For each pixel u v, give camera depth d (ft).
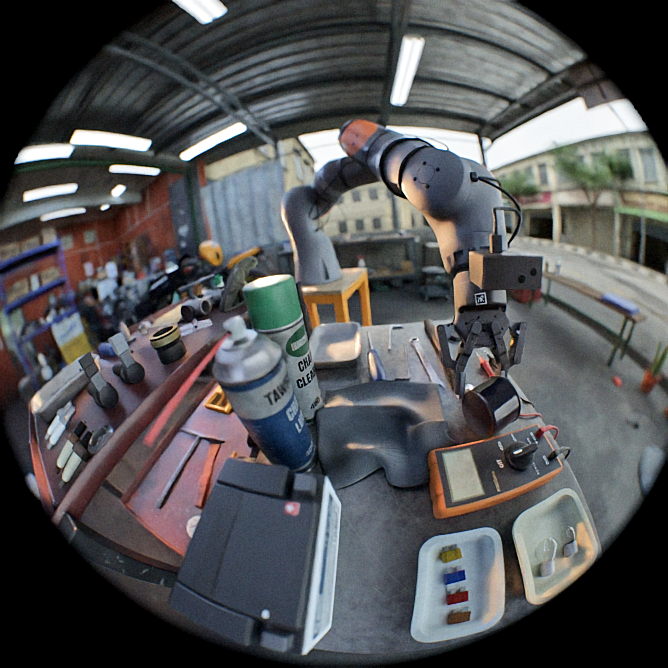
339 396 1.054
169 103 3.273
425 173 0.698
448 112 6.444
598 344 2.843
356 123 1.254
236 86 4.011
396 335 1.602
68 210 4.100
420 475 0.545
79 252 7.881
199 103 4.186
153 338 0.641
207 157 9.437
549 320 4.750
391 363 1.278
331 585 0.210
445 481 0.454
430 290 8.303
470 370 1.061
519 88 2.664
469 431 0.699
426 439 0.644
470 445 0.547
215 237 11.538
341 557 0.330
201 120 5.431
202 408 1.743
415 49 2.295
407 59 2.860
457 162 0.595
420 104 6.284
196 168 9.282
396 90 4.707
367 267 11.096
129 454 2.095
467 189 0.623
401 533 0.385
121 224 11.307
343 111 7.318
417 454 0.622
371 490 0.562
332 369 1.308
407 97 5.835
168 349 0.686
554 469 0.304
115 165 4.131
